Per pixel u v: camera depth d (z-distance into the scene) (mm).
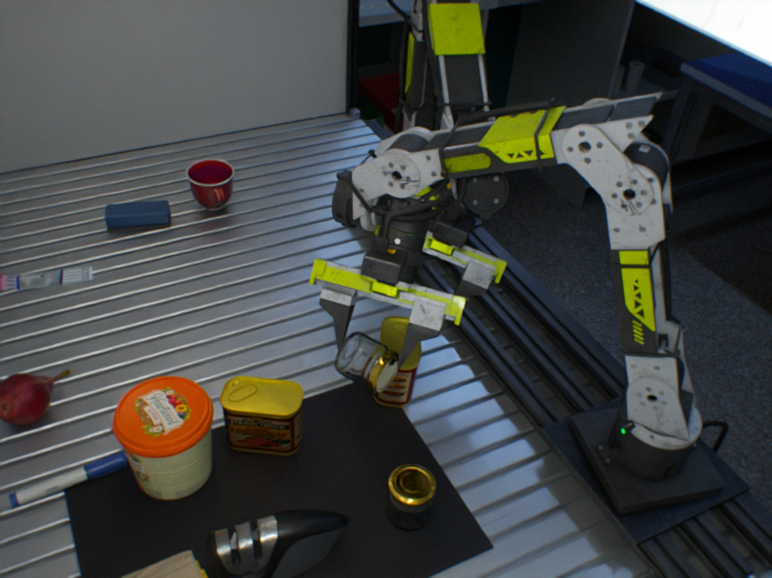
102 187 1435
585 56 2850
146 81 1477
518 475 964
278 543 811
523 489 949
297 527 817
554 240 2942
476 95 1006
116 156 1526
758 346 2523
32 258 1258
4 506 891
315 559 844
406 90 1199
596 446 942
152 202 1343
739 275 2826
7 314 1148
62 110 1436
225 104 1583
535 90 3173
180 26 1443
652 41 3329
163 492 892
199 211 1397
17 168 1464
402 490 861
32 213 1357
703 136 3416
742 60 2523
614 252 762
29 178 1451
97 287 1212
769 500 2041
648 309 782
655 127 3444
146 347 1108
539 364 1090
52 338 1113
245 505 904
